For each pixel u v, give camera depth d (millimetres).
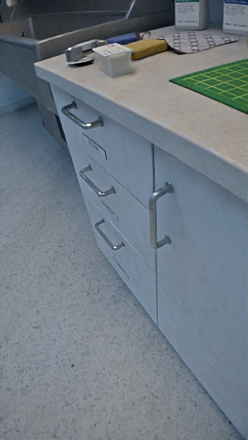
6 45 932
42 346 1019
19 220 1566
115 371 918
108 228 853
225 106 303
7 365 980
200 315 518
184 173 339
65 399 872
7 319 1122
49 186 1761
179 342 754
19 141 2314
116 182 580
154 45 494
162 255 546
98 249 1321
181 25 657
